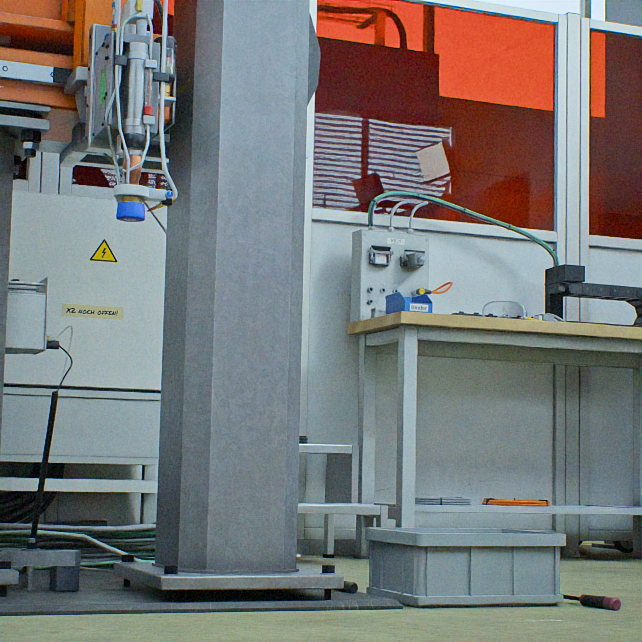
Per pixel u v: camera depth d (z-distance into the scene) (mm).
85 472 4764
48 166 4794
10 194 3130
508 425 5389
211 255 3118
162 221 4558
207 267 3119
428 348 5115
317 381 5111
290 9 3235
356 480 4778
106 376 4443
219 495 3066
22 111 3081
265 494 3105
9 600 2913
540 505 4957
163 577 2932
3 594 2992
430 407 5272
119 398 4453
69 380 4398
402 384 4693
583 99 5630
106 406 4440
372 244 5057
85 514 4751
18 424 4332
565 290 5336
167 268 3305
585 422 5497
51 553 3165
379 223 5243
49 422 3165
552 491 5435
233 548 3067
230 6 3180
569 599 3475
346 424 5138
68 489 4367
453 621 2882
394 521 5174
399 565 3247
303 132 3260
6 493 4660
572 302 5525
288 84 3216
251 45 3191
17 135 3132
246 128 3168
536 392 5448
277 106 3201
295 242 3204
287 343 3157
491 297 5412
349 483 4788
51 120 3210
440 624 2818
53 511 4694
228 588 2982
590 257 5596
